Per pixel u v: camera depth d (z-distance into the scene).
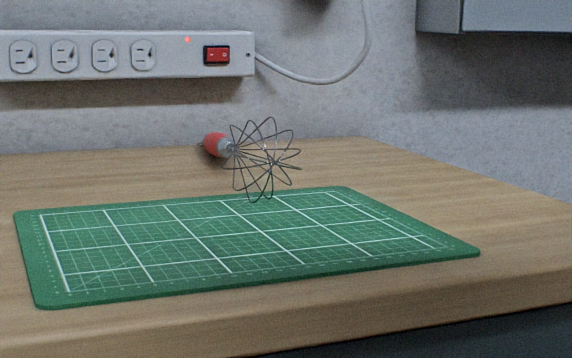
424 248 0.537
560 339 0.542
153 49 0.878
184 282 0.463
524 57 1.126
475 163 1.129
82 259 0.502
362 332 0.462
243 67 0.926
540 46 1.134
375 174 0.794
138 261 0.500
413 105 1.069
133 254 0.514
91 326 0.403
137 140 0.930
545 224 0.613
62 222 0.587
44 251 0.516
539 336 0.534
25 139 0.880
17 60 0.824
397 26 1.035
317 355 0.466
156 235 0.558
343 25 1.005
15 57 0.822
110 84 0.905
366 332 0.463
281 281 0.474
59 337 0.392
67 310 0.423
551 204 0.679
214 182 0.746
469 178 0.782
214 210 0.631
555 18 1.001
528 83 1.138
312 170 0.809
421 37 1.053
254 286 0.466
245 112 0.976
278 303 0.440
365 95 1.037
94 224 0.584
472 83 1.100
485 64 1.102
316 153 0.907
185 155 0.881
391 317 0.468
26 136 0.880
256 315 0.432
